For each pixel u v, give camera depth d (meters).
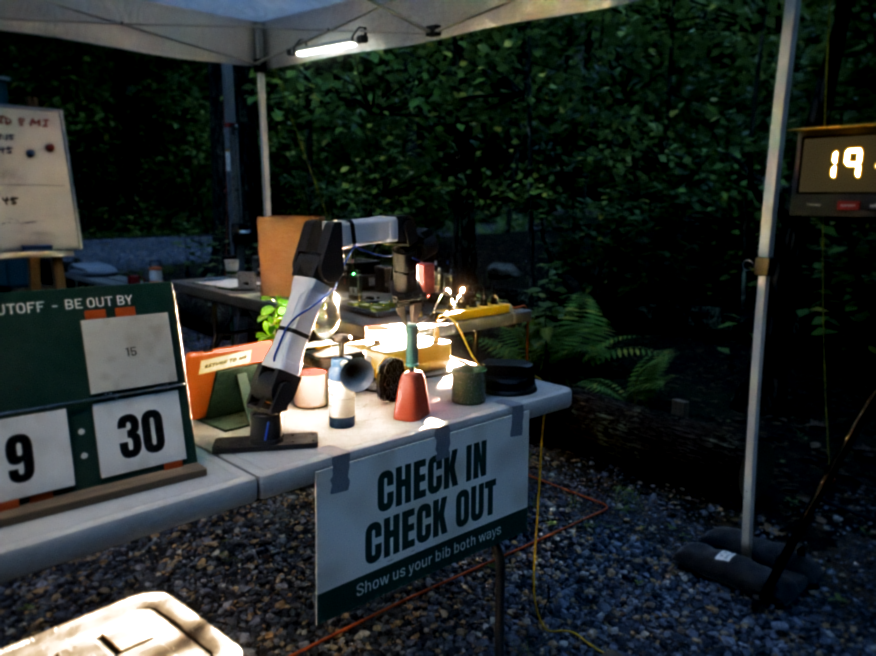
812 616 2.427
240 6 4.342
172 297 1.471
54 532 1.227
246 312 5.081
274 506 3.146
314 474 1.510
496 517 1.879
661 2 7.010
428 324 2.897
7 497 1.277
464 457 1.778
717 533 2.769
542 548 2.789
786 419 4.320
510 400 1.918
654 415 3.441
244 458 1.523
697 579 2.615
